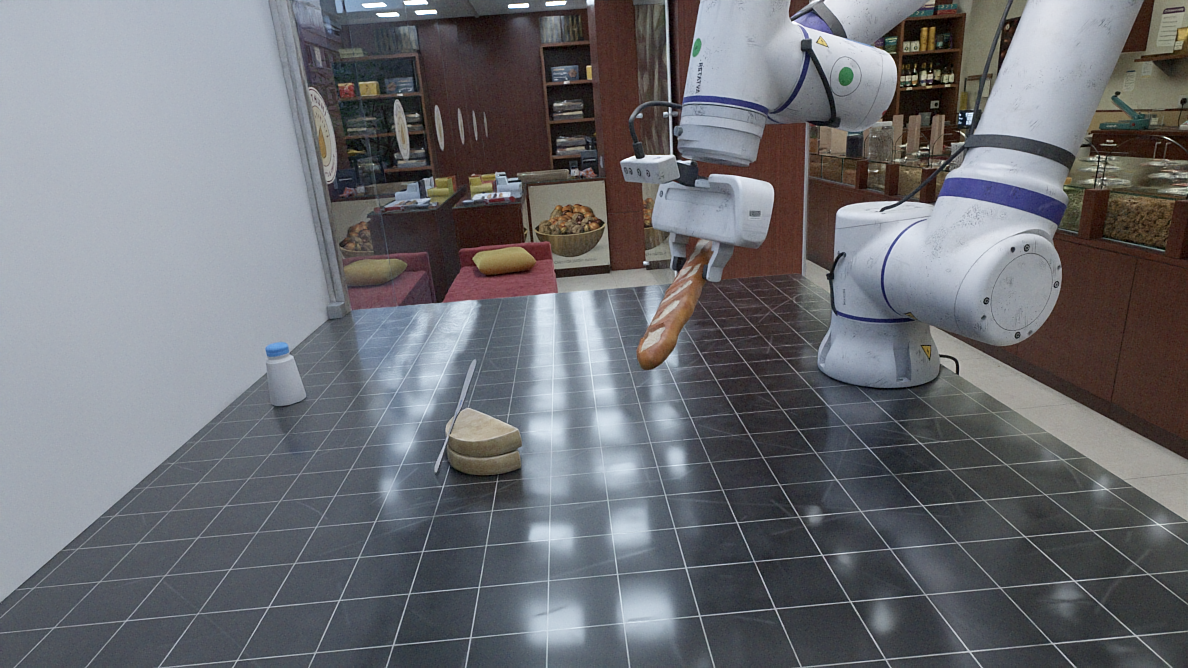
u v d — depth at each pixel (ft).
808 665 1.916
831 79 2.544
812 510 2.637
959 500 2.630
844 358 3.770
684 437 3.302
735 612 2.137
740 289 5.880
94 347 3.044
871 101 2.638
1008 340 3.047
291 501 2.994
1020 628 1.991
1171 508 7.234
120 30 3.421
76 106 3.062
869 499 2.680
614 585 2.301
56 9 2.992
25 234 2.713
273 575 2.494
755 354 4.326
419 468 3.198
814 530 2.514
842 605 2.133
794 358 4.208
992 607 2.079
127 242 3.332
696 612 2.150
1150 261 8.290
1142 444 8.524
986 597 2.121
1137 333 8.570
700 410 3.584
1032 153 2.943
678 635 2.061
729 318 5.100
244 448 3.549
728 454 3.109
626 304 5.687
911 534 2.449
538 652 2.037
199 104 4.111
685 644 2.025
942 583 2.195
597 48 18.244
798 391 3.726
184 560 2.627
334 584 2.418
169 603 2.386
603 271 19.900
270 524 2.827
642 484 2.913
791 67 2.480
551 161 28.326
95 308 3.071
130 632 2.257
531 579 2.363
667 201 2.840
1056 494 2.622
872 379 3.682
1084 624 1.989
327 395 4.189
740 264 8.575
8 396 2.568
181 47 3.967
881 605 2.120
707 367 4.170
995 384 10.549
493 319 5.547
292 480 3.178
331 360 4.838
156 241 3.565
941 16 27.620
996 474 2.787
